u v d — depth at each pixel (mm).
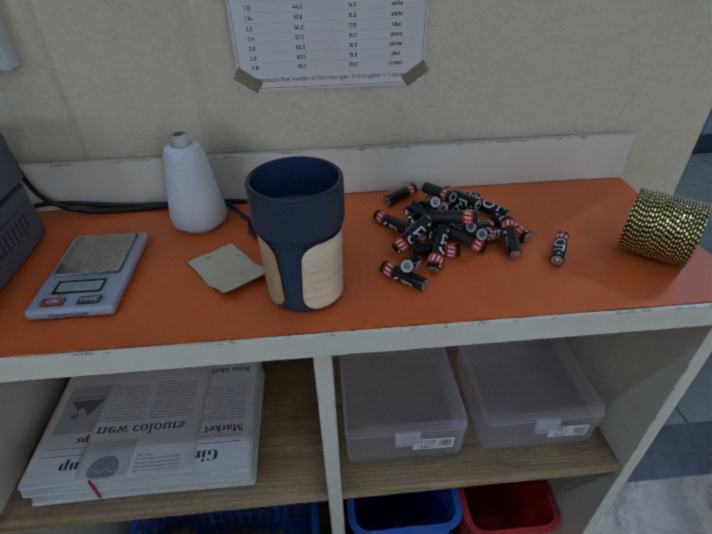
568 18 513
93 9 467
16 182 479
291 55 506
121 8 469
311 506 1031
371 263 484
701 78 568
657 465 1242
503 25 511
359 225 542
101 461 600
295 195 428
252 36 491
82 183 562
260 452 664
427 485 626
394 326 412
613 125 595
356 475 635
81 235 535
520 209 565
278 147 573
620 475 646
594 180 620
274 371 780
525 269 472
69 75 502
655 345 555
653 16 520
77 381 707
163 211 575
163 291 454
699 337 488
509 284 454
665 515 1141
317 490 620
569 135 590
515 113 574
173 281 466
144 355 399
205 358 408
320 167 406
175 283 464
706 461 1249
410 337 415
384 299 440
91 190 568
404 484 624
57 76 502
